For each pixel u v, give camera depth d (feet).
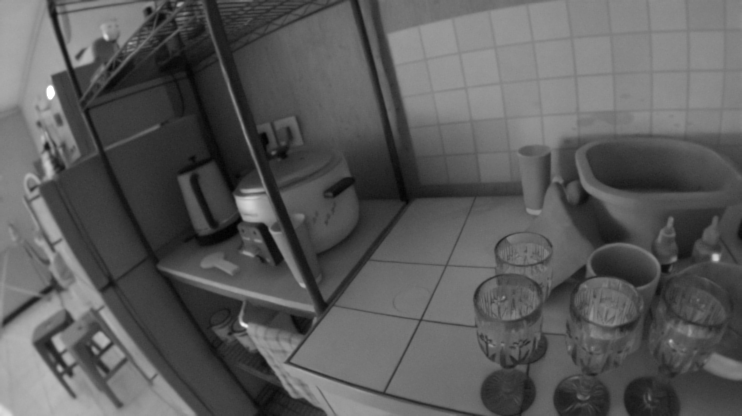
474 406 0.976
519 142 2.093
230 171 3.664
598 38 1.547
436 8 1.900
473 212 2.165
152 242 2.881
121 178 2.598
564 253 1.264
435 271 1.714
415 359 1.233
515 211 2.028
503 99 2.006
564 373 0.968
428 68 2.130
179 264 2.637
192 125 3.279
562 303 1.253
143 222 2.801
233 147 3.436
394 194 2.776
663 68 1.429
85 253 2.280
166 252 3.016
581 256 1.216
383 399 1.114
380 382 1.172
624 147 1.617
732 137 1.357
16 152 9.060
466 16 1.845
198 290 3.331
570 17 1.567
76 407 4.387
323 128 2.773
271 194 1.414
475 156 2.291
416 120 2.363
